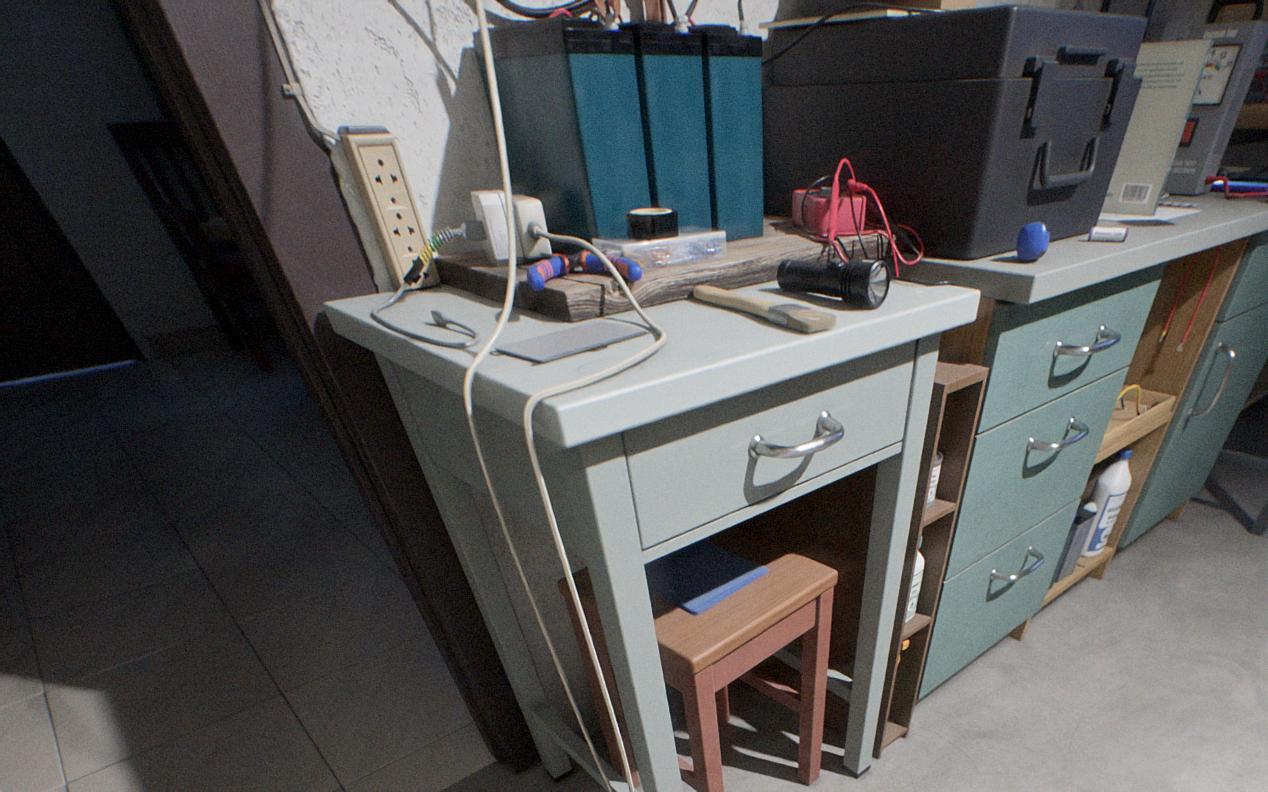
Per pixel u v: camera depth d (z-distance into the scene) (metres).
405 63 0.619
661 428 0.518
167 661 1.497
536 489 0.584
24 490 2.191
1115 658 1.448
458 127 0.670
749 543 0.935
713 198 0.716
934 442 0.796
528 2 0.656
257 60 0.561
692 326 0.570
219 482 2.213
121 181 2.967
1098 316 0.905
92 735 1.322
